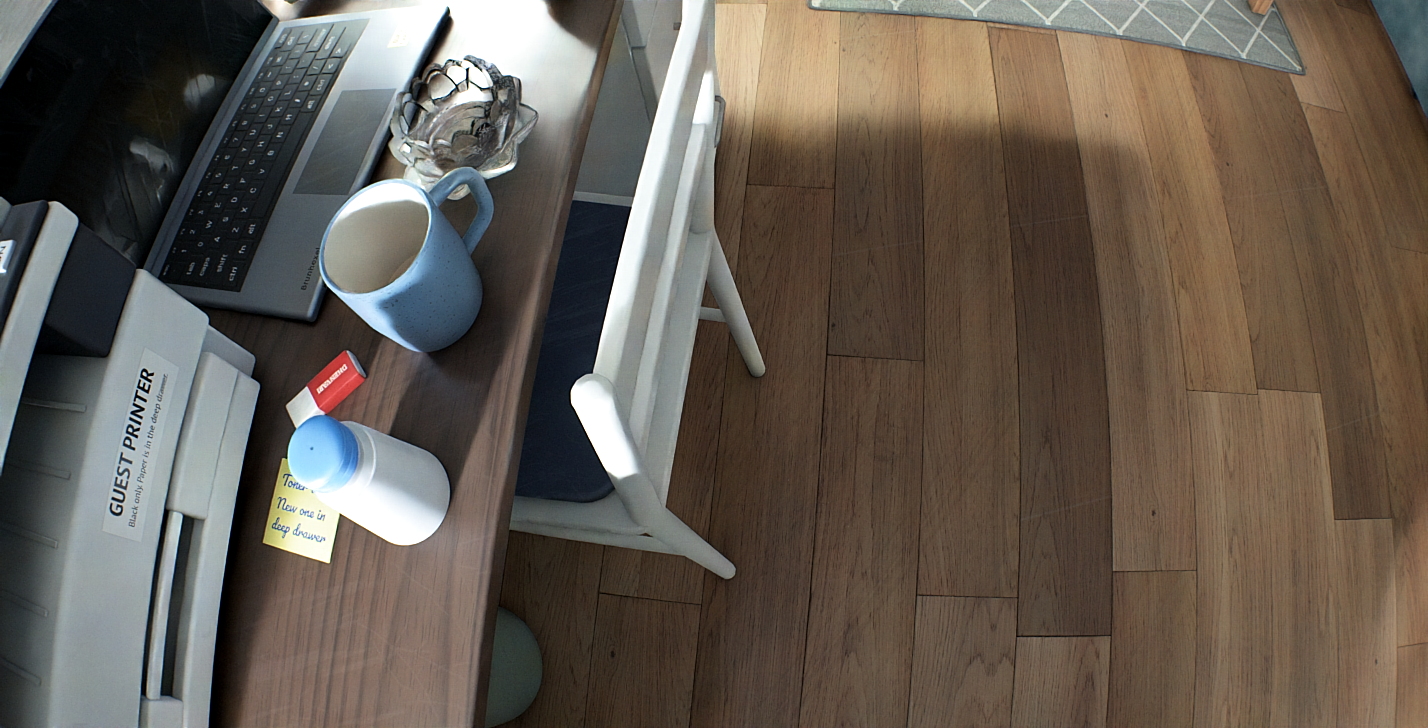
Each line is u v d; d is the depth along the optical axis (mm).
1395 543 1044
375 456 368
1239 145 1366
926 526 1143
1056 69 1451
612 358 411
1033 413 1194
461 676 402
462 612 416
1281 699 979
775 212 1357
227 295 495
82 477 302
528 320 481
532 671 1040
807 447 1200
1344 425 1135
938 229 1325
